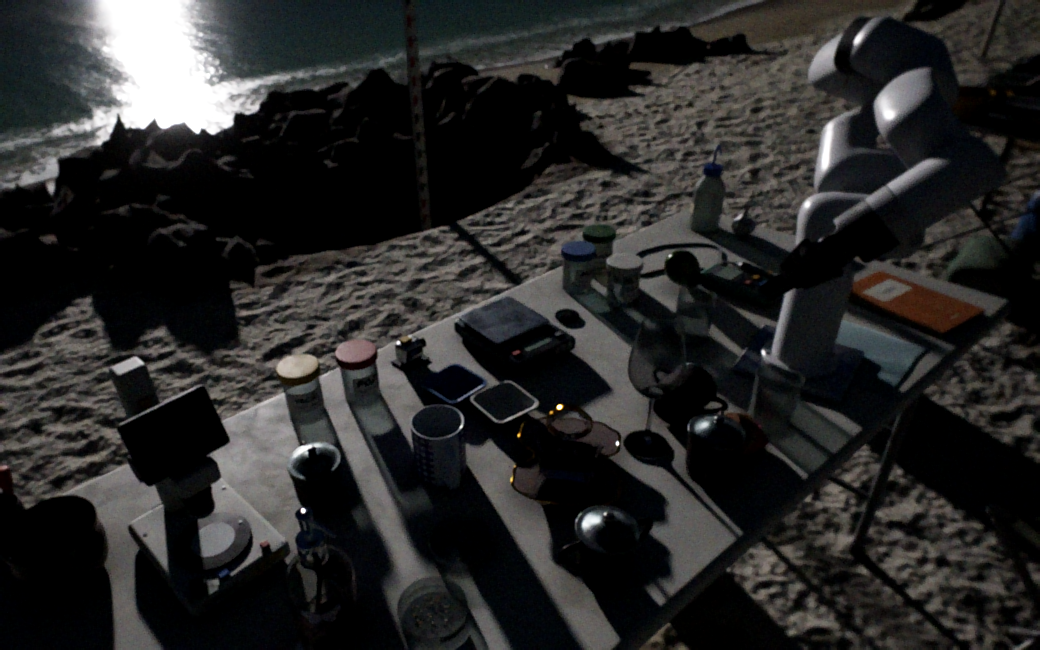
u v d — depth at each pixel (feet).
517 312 4.551
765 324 4.430
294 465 3.255
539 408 3.927
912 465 6.630
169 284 10.871
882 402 3.768
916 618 5.293
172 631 2.864
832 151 3.744
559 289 5.072
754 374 4.007
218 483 3.425
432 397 4.082
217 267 11.248
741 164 13.767
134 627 2.893
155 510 3.298
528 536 3.156
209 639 2.820
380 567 3.066
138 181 16.829
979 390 7.487
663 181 13.284
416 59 12.004
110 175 17.354
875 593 5.498
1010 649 5.036
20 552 3.093
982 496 6.252
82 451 7.659
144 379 2.897
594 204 12.563
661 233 5.753
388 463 3.629
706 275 4.913
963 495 6.277
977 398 7.379
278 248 11.919
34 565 2.856
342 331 9.431
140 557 3.208
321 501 3.274
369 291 10.347
